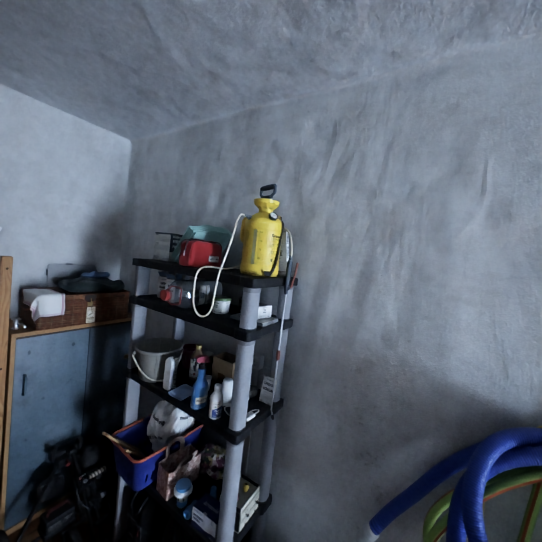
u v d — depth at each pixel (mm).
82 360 1892
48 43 1262
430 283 1094
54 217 1973
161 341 1642
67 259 2074
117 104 1758
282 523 1460
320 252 1362
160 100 1647
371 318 1219
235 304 1668
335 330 1316
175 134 2026
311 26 1012
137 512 1531
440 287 1075
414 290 1126
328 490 1319
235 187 1676
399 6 897
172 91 1537
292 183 1451
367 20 962
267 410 1308
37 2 1042
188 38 1130
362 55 1122
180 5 981
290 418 1438
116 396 2154
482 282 1007
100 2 1010
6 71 1527
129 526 1548
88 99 1731
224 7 971
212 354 1609
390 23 963
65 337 1786
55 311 1704
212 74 1342
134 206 2324
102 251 2280
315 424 1363
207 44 1153
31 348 1640
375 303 1211
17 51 1339
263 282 1115
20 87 1676
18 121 1754
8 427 1589
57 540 1659
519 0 836
